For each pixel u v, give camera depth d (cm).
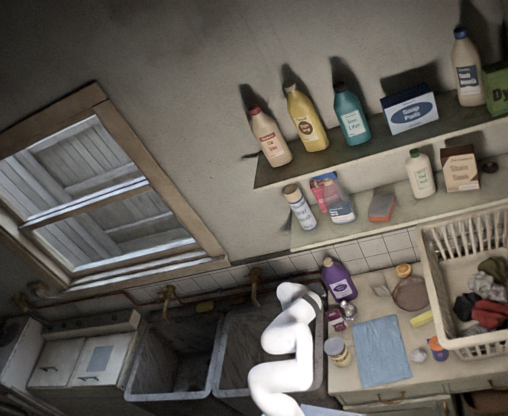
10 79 146.6
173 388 236.1
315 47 125.5
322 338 180.6
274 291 212.8
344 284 177.5
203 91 141.1
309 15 119.0
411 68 125.5
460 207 134.1
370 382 153.5
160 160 164.7
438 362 147.3
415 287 173.9
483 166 140.2
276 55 129.0
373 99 134.8
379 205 146.8
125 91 144.8
